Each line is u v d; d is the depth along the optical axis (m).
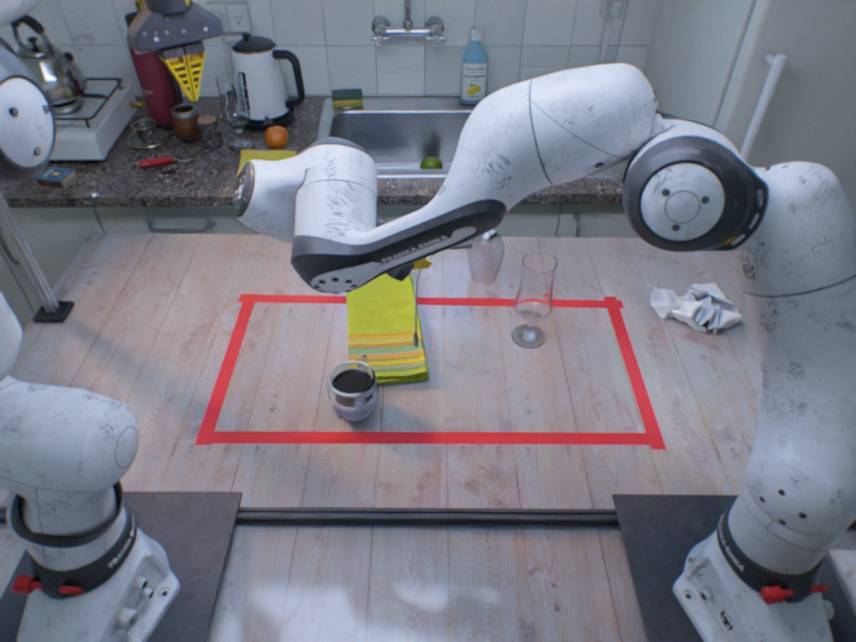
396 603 0.925
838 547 0.998
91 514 0.748
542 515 1.008
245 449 1.117
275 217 0.788
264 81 1.811
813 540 0.739
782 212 0.592
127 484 1.064
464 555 0.979
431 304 1.403
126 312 1.372
